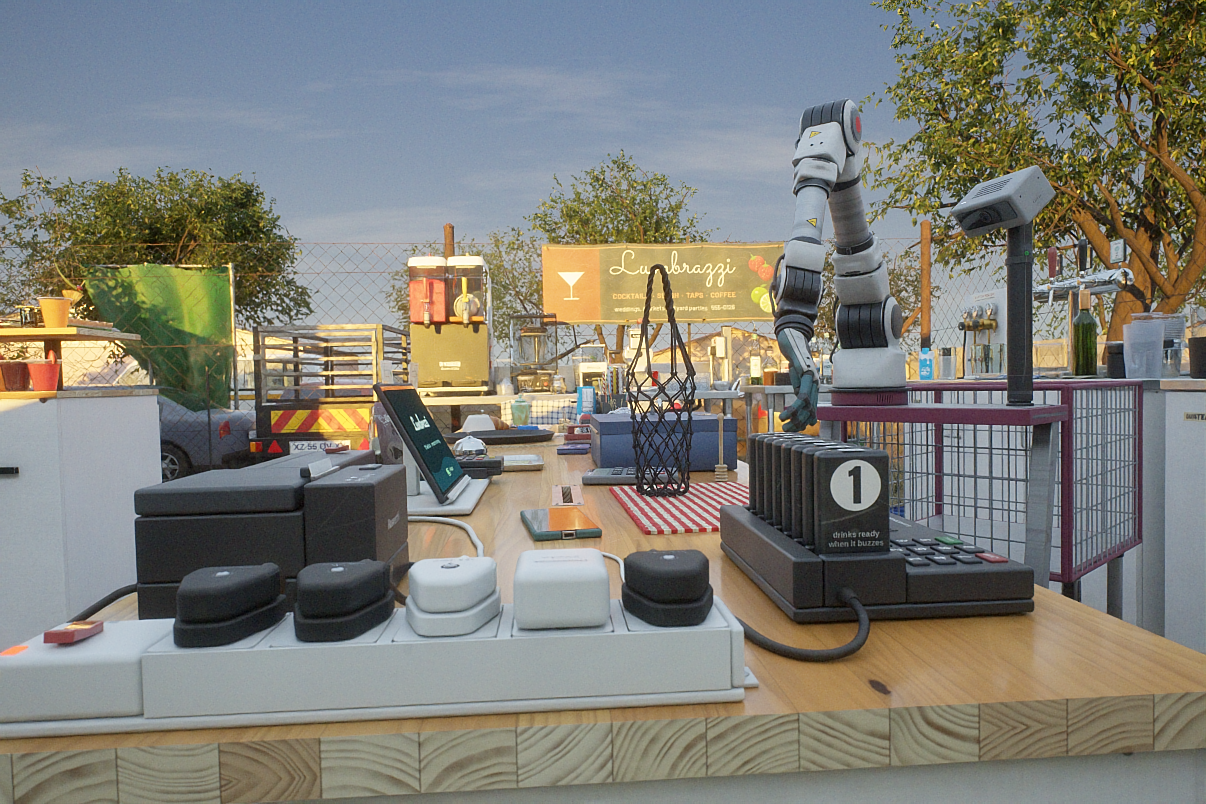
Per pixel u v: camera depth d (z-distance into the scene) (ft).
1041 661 1.470
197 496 1.815
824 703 1.302
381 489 1.923
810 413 4.027
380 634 1.308
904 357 5.420
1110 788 1.382
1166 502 7.021
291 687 1.256
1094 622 1.691
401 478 2.179
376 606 1.349
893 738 1.282
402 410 3.366
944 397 10.944
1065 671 1.419
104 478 8.483
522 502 3.555
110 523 8.577
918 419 4.968
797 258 4.406
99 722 1.239
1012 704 1.295
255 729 1.250
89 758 1.193
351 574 1.332
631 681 1.295
